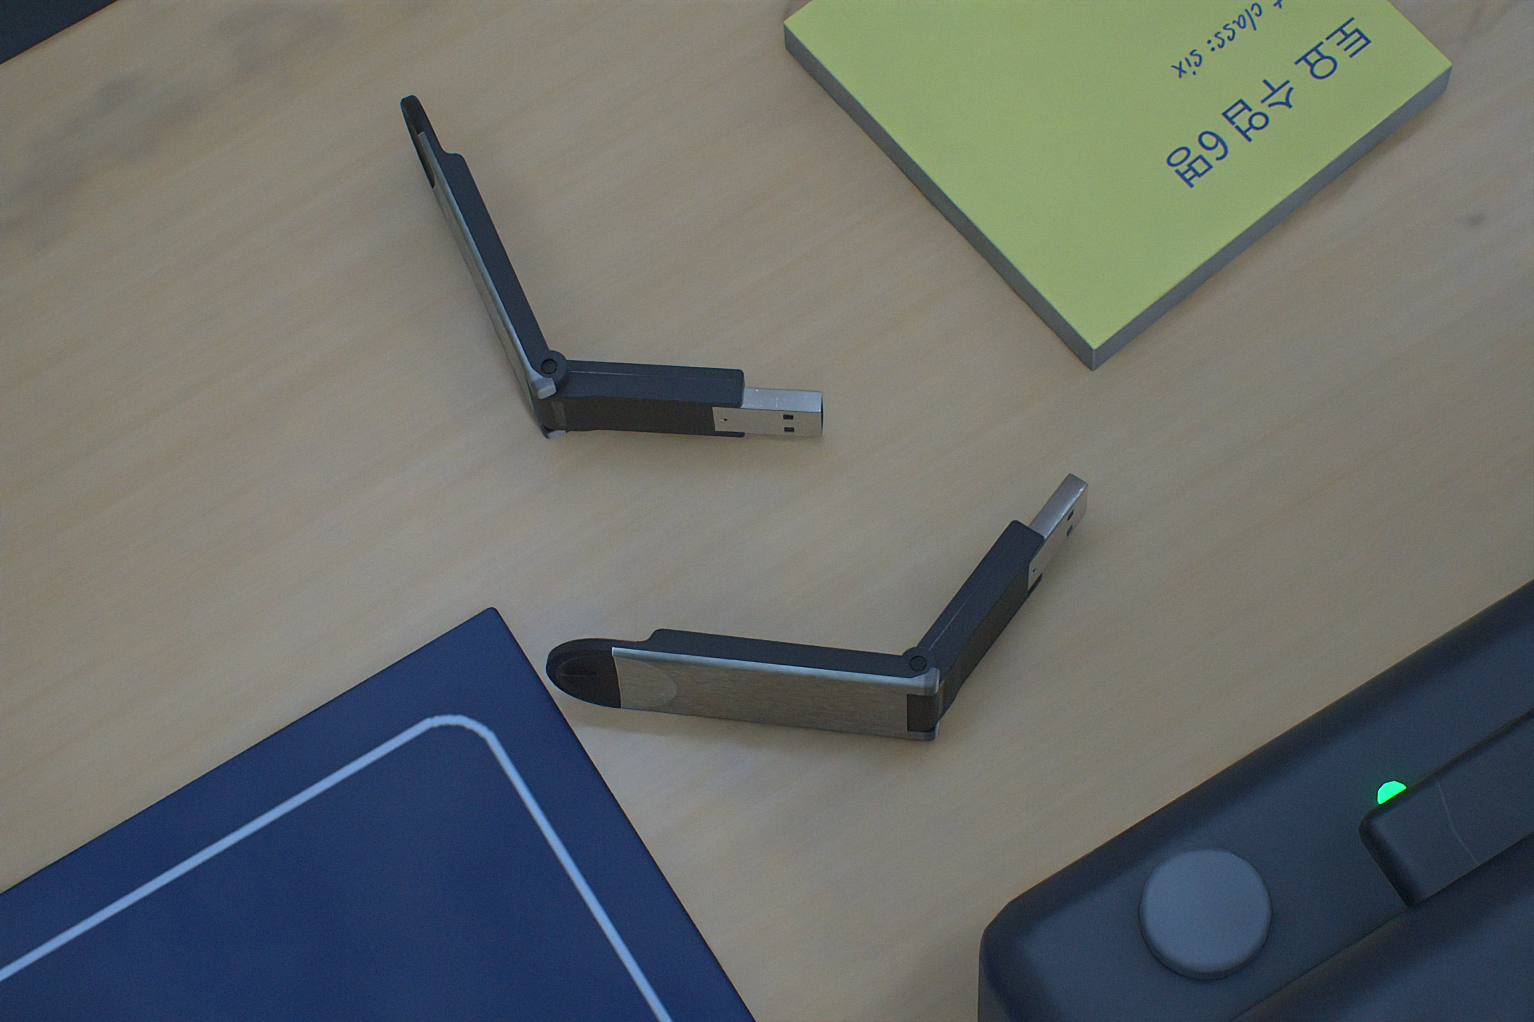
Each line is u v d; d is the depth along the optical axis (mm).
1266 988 456
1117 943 458
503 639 569
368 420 586
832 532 577
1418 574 570
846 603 572
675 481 581
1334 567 571
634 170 600
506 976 550
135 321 594
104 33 613
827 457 581
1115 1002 456
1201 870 457
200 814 561
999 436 581
